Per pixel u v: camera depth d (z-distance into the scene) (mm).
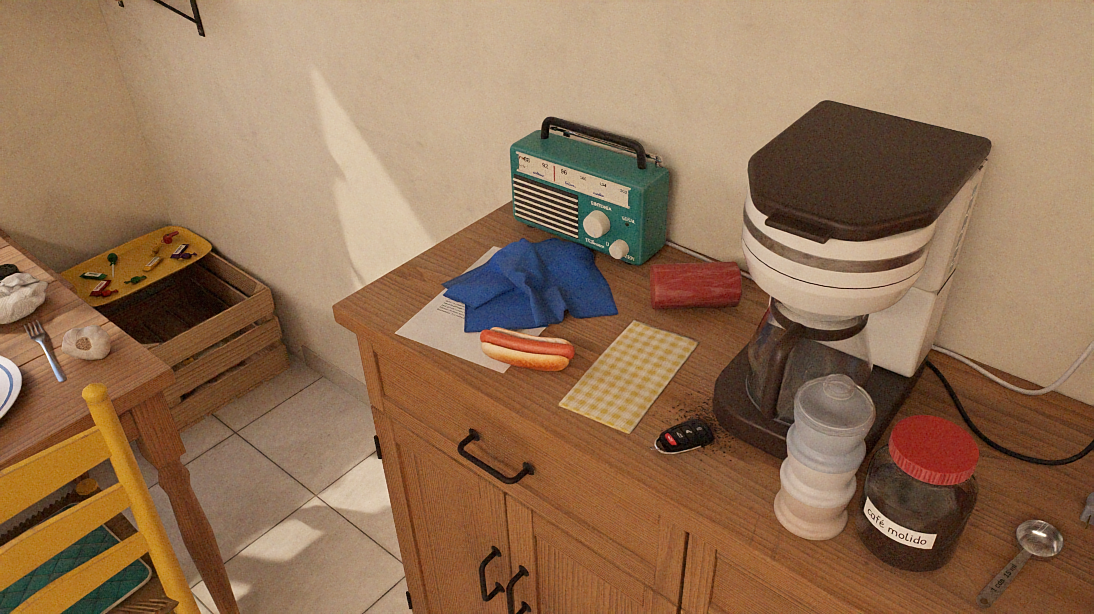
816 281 816
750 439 982
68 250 2499
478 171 1596
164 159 2522
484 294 1230
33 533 1123
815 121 938
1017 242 1006
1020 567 839
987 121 964
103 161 2482
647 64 1232
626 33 1230
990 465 963
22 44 2210
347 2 1614
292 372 2513
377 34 1601
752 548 881
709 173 1251
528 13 1333
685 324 1185
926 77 985
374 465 2207
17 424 1277
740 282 1171
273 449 2263
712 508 924
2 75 2201
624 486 974
